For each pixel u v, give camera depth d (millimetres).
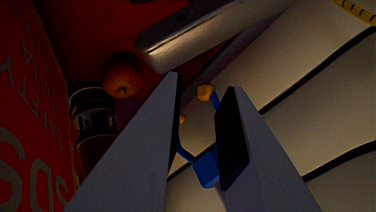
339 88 227
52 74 287
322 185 225
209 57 381
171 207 387
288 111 265
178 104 62
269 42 296
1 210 121
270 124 280
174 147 51
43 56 257
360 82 213
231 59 365
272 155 55
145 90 487
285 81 273
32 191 152
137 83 366
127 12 321
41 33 264
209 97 308
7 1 192
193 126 376
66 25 300
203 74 406
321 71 243
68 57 346
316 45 250
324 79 240
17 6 207
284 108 269
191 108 386
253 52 312
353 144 210
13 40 178
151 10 332
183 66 426
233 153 60
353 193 206
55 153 227
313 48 253
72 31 312
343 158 223
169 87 66
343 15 232
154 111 56
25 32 208
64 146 272
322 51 244
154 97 61
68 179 252
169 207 391
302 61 261
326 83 237
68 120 329
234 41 366
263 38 304
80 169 704
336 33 235
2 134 132
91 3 289
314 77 248
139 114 54
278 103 277
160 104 59
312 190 231
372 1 220
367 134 204
